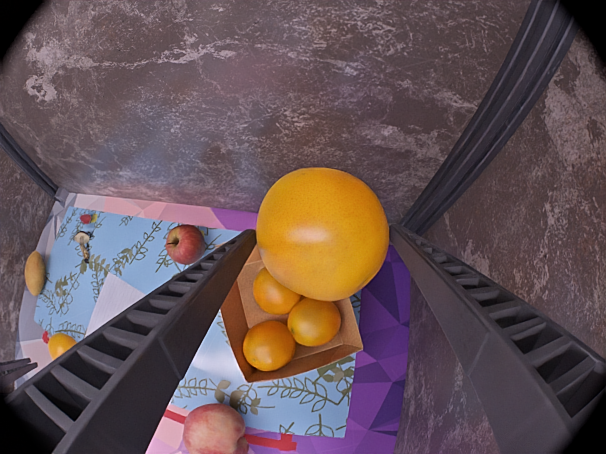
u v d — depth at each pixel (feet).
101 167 1.039
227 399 0.892
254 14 0.413
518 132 0.452
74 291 1.044
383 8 0.364
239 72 0.575
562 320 0.265
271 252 0.332
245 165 0.961
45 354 0.814
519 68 0.317
